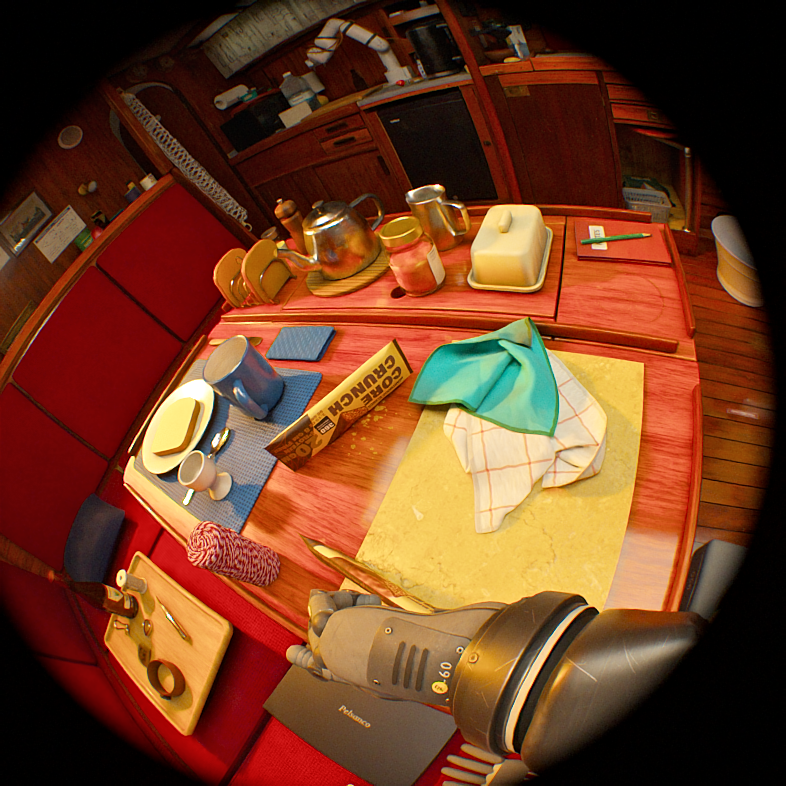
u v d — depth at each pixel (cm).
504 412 34.2
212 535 30.9
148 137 119.6
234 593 71.0
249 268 63.4
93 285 117.6
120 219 125.4
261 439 49.7
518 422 32.8
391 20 119.8
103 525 90.8
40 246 116.0
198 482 42.4
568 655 6.7
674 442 25.7
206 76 156.2
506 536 29.3
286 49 153.2
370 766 36.6
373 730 41.7
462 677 8.7
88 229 127.0
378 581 26.8
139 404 134.3
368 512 37.1
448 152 142.0
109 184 137.4
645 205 112.1
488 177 144.4
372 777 34.8
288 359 57.2
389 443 40.9
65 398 111.3
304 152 173.6
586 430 30.9
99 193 134.5
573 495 28.4
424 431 39.4
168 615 63.4
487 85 101.8
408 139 144.2
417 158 152.2
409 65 134.0
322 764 40.1
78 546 87.2
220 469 50.0
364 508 37.6
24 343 100.9
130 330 130.2
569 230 47.8
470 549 30.1
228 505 45.4
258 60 161.0
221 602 70.2
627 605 20.7
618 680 5.2
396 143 148.8
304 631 30.7
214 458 51.9
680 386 27.9
